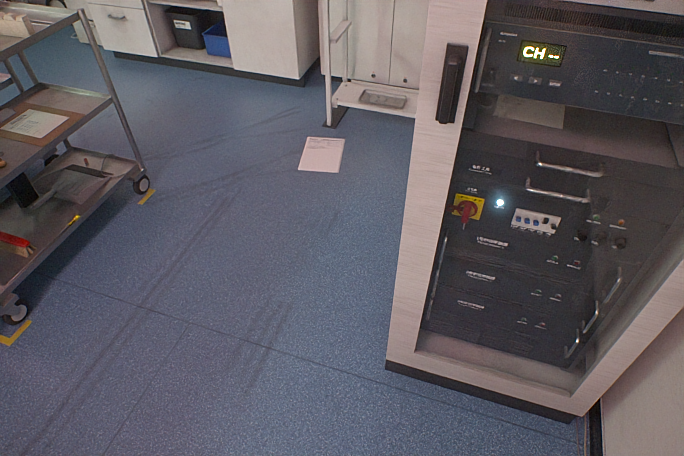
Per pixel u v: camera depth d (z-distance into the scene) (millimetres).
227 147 2446
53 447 1357
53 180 2017
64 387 1493
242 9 2587
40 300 1742
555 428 1393
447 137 820
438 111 786
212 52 2986
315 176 2268
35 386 1495
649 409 1082
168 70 3086
